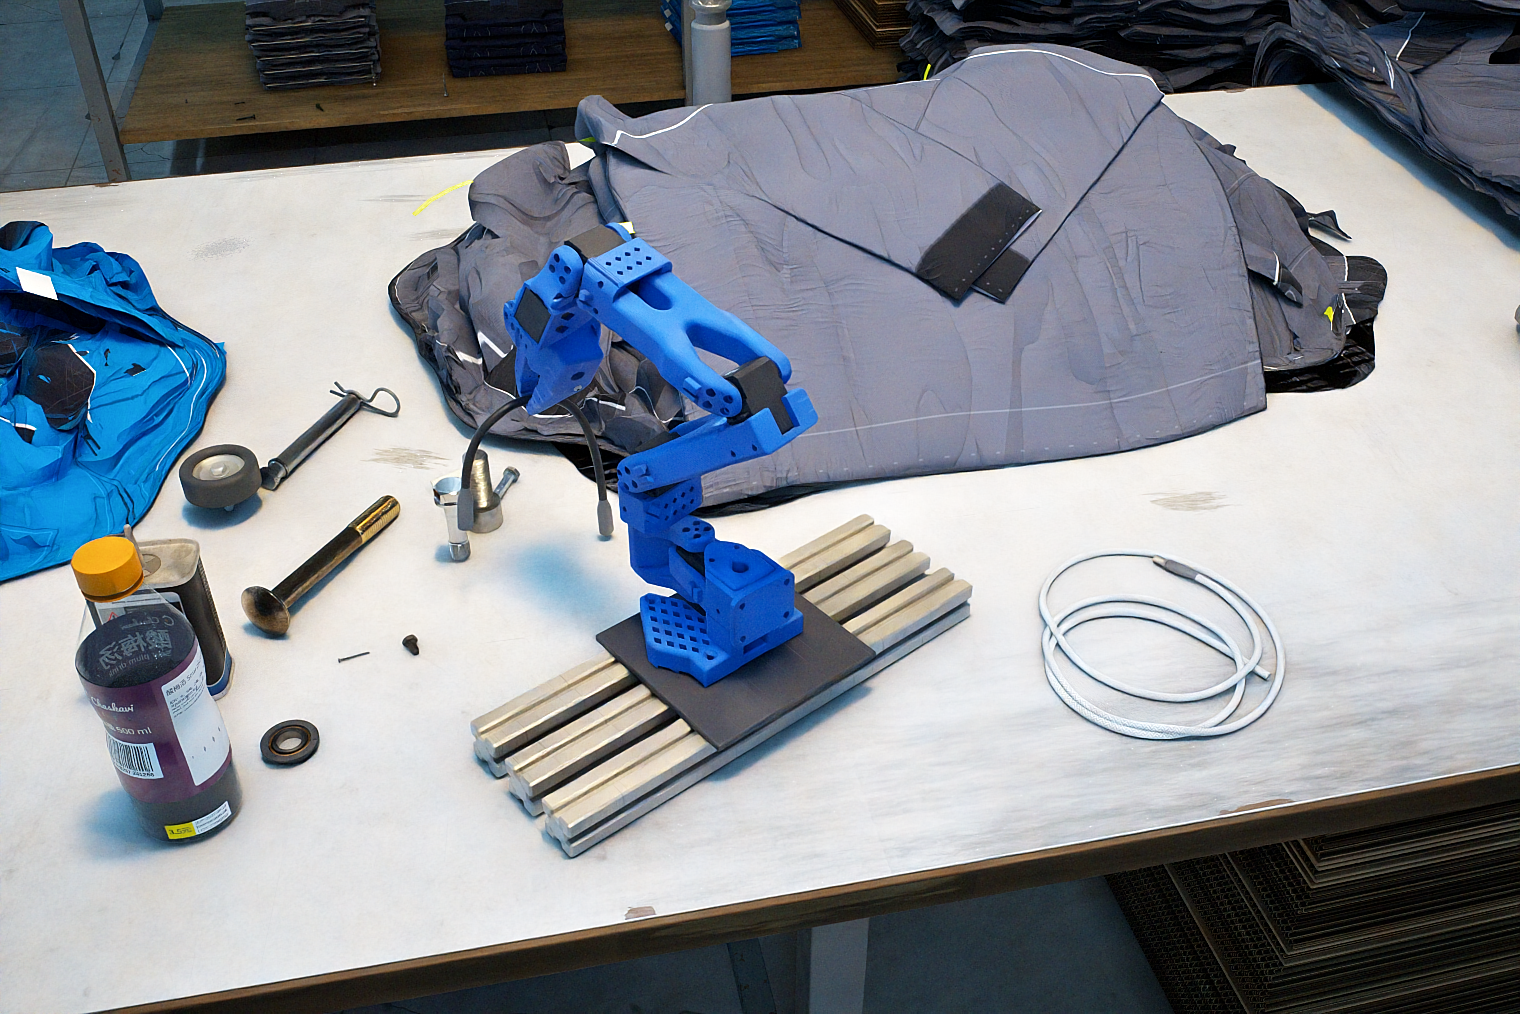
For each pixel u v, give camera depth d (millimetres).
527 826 906
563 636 1046
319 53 3285
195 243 1537
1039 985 1624
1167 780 937
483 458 1110
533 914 853
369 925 846
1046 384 1230
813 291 1237
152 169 3363
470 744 961
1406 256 1521
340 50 3294
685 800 923
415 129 3548
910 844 895
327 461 1219
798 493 1184
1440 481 1200
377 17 3727
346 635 1046
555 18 3338
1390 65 1647
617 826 899
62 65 3904
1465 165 1567
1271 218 1393
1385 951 1372
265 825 905
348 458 1222
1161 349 1259
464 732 970
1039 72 1431
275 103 3264
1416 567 1110
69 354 1202
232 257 1512
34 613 1064
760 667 967
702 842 896
